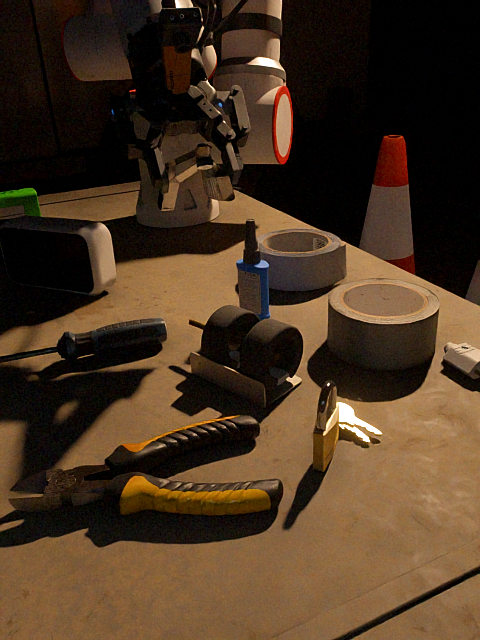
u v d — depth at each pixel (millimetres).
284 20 2347
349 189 3832
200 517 361
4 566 334
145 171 927
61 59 2060
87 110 2165
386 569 319
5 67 1993
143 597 311
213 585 315
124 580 321
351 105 2636
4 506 379
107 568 329
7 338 604
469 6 6834
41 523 364
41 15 1980
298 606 301
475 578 310
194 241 869
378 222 1250
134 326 549
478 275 1462
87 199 1153
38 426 459
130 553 338
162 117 536
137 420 459
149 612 302
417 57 6684
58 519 366
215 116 549
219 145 568
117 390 501
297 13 2358
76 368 539
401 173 1210
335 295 540
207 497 351
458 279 2353
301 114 2548
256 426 420
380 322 485
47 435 447
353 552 330
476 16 6913
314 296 660
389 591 303
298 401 471
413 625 288
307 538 341
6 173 2138
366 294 565
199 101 552
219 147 568
